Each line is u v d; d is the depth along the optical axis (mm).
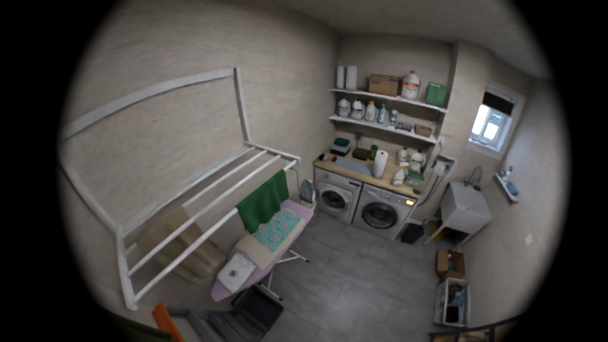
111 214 254
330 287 1324
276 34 753
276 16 681
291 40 880
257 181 1057
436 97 1090
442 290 1003
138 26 175
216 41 483
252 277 737
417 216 1841
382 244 1731
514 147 779
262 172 1081
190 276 448
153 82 331
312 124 1528
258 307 1096
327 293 1267
